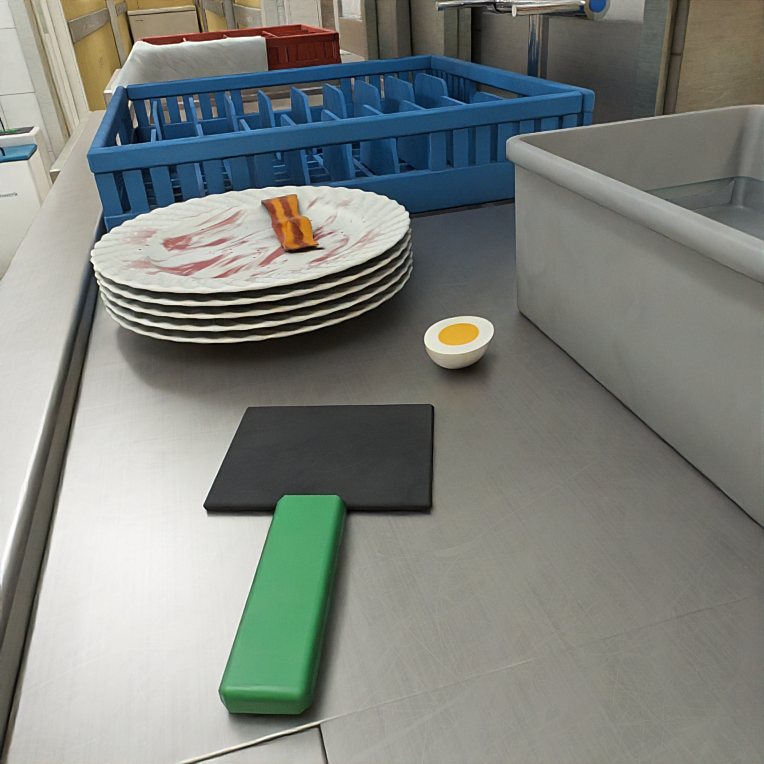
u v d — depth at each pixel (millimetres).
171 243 557
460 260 602
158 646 269
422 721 235
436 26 1228
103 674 260
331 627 271
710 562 287
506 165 726
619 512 317
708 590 275
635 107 793
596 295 391
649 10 740
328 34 1738
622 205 337
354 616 275
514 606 274
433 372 438
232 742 233
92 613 286
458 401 407
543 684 244
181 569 304
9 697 252
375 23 1667
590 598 275
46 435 371
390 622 272
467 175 719
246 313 442
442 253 620
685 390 330
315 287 447
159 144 630
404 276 521
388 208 561
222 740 234
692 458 337
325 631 270
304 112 951
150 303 471
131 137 990
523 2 911
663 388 347
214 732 237
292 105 1042
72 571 308
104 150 620
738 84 784
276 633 253
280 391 430
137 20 10735
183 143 633
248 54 1702
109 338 513
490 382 423
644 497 324
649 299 342
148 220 579
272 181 671
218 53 1686
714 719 229
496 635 263
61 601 293
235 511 335
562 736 227
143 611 285
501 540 306
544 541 304
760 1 745
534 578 286
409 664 255
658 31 732
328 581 278
